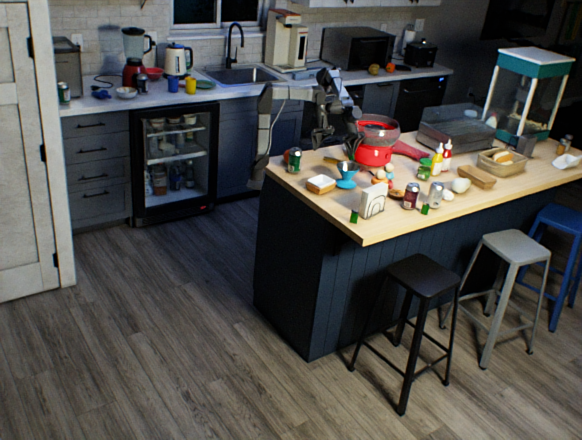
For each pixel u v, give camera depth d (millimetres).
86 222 3742
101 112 3471
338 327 3019
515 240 3045
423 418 2759
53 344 2933
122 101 3533
